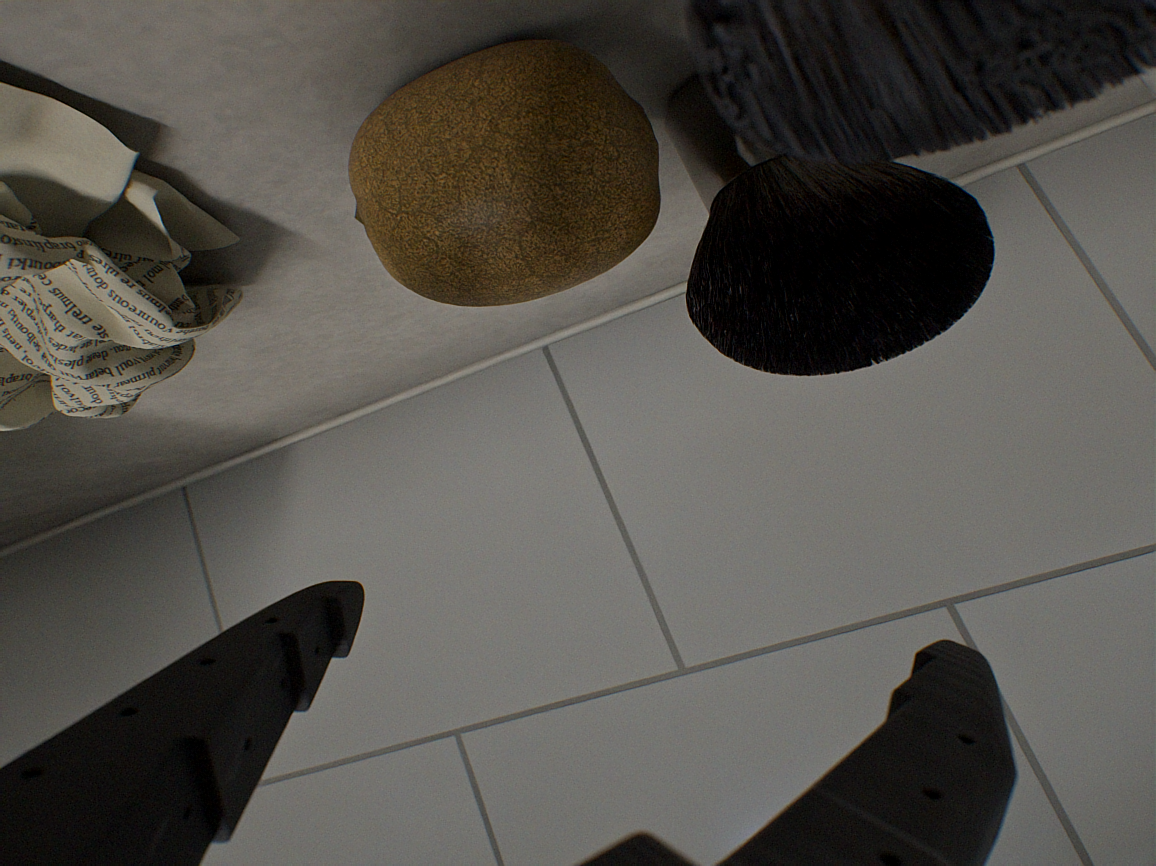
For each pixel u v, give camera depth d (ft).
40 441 0.820
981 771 0.261
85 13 0.373
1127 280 0.751
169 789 0.259
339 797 0.912
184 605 1.025
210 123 0.461
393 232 0.426
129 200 0.479
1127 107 0.760
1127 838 0.680
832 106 0.262
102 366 0.527
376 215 0.431
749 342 0.501
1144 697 0.693
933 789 0.252
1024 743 0.714
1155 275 0.745
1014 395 0.765
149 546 1.058
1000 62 0.200
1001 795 0.257
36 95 0.397
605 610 0.854
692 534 0.838
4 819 0.232
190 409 0.846
